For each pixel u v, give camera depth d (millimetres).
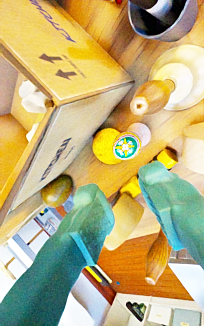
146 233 405
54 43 182
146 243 1584
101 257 2208
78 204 102
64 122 170
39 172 260
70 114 165
